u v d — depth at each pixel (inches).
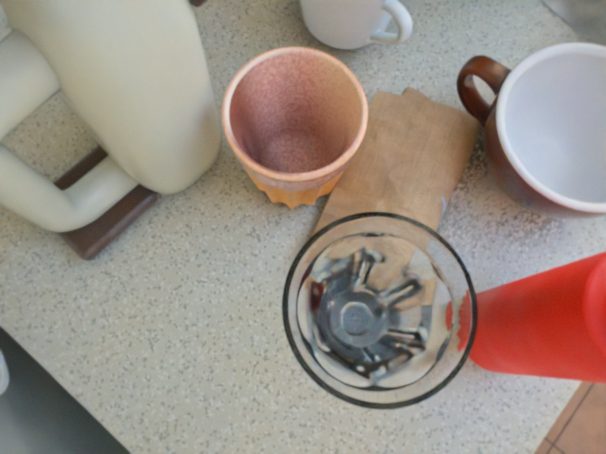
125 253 13.93
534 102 14.27
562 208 11.78
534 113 14.45
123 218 13.56
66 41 7.79
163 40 8.74
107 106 9.14
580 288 7.71
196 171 13.58
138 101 9.31
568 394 13.10
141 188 13.80
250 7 15.94
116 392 13.02
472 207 14.35
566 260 13.99
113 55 8.22
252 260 13.91
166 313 13.53
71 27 7.70
